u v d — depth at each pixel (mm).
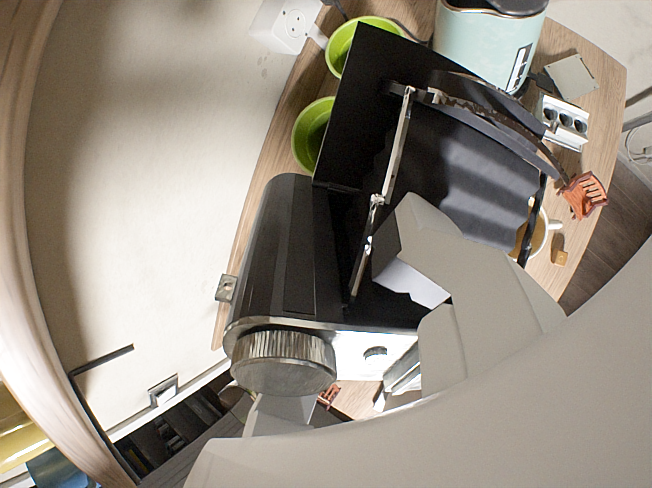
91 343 249
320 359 53
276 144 412
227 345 61
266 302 59
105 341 273
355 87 92
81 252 206
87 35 109
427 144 61
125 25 133
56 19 75
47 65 94
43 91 103
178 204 312
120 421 341
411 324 80
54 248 172
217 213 389
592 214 243
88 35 110
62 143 144
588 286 784
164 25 165
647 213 525
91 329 245
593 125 214
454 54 226
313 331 57
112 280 259
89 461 57
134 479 152
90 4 91
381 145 108
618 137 188
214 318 518
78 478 108
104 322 264
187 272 386
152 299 337
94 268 228
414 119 67
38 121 112
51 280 177
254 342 53
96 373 267
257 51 283
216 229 404
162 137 243
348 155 111
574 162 248
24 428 67
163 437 1326
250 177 416
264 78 323
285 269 68
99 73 142
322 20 323
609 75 165
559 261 272
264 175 427
